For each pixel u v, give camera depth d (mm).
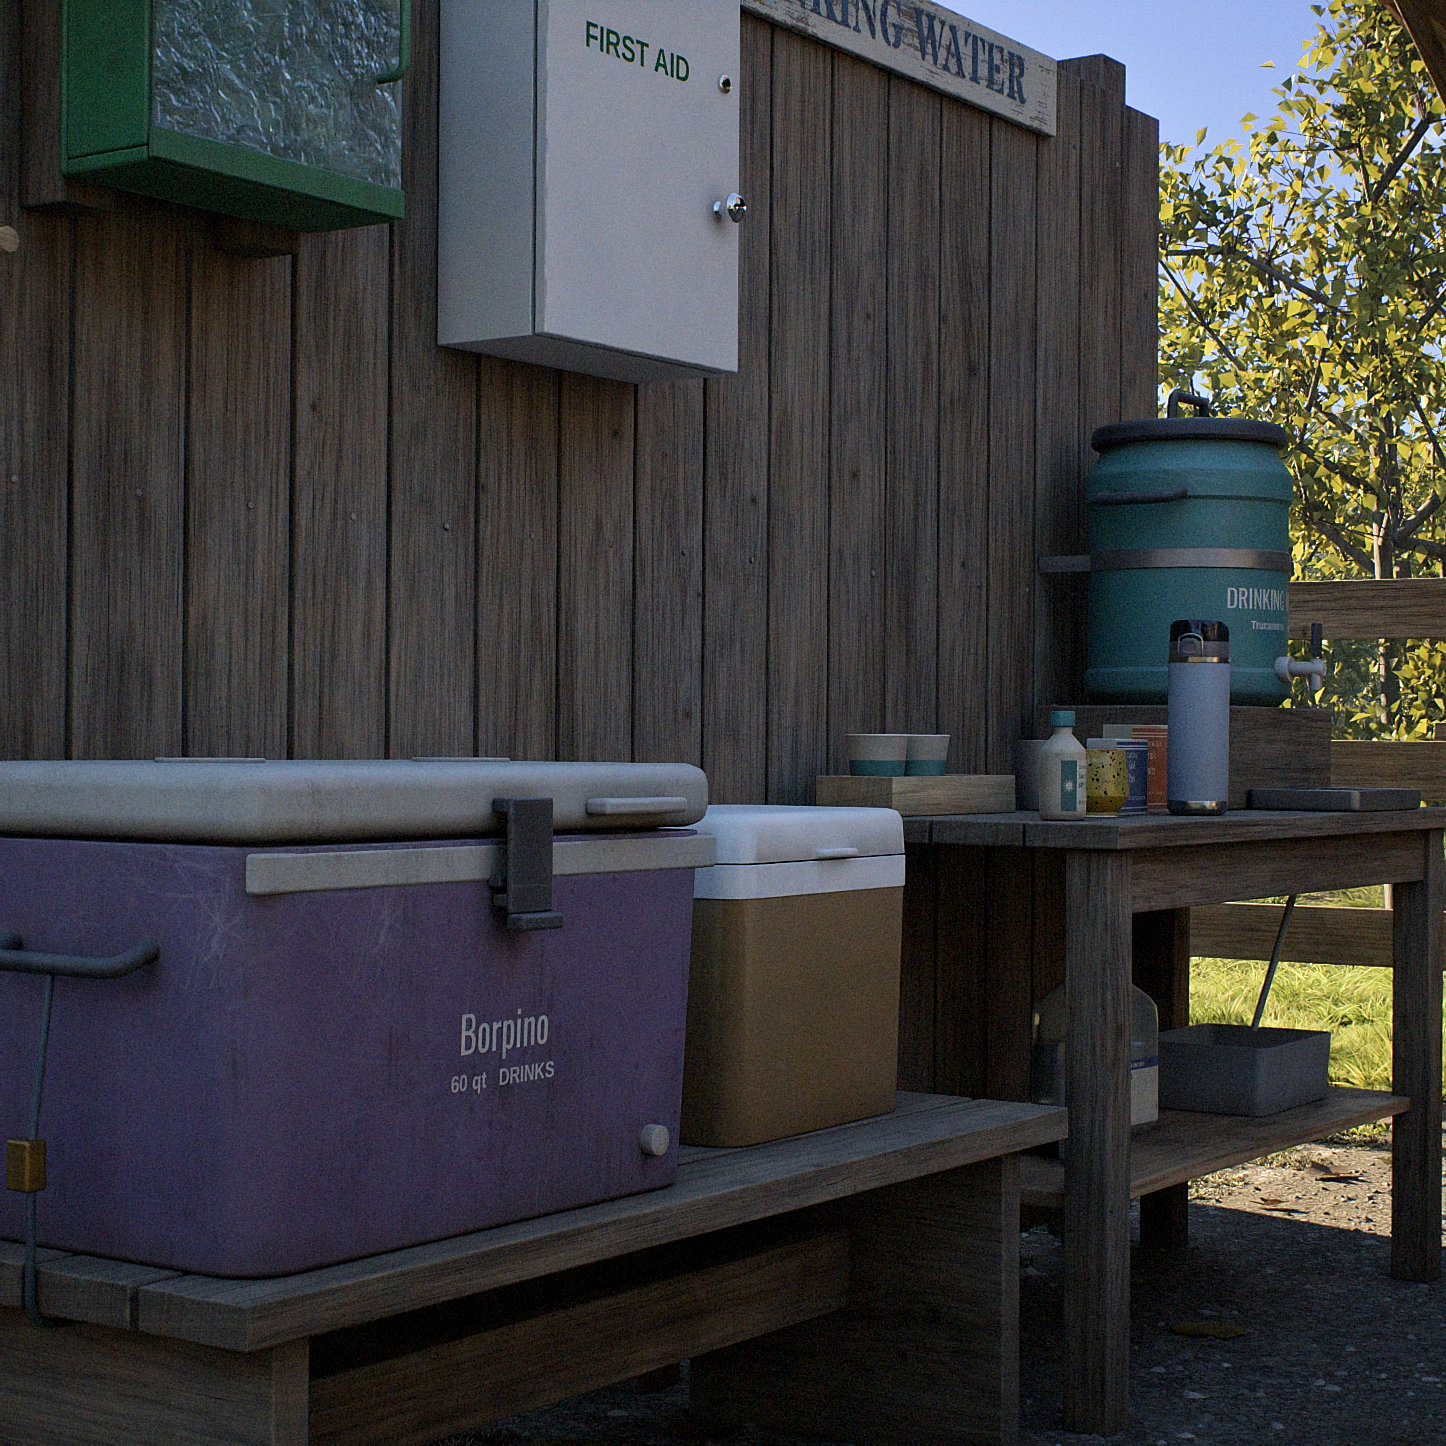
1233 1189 4718
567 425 2998
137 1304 1963
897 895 2885
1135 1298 3794
